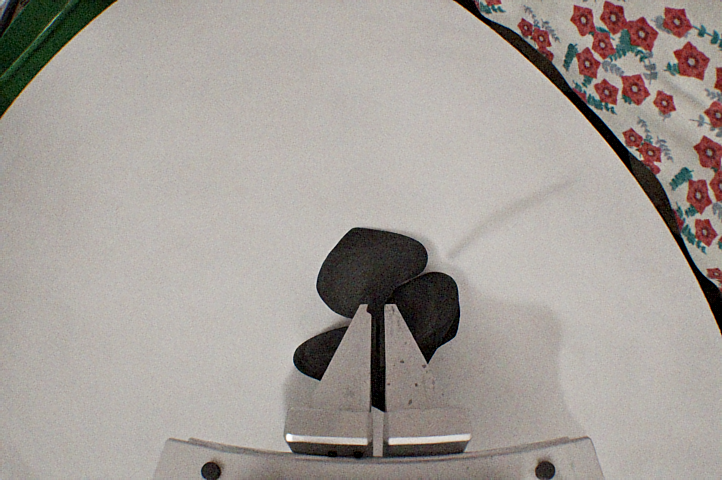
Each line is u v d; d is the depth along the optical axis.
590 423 0.210
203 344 0.263
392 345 0.122
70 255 0.304
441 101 0.288
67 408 0.263
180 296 0.275
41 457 0.252
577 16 0.216
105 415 0.257
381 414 0.235
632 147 0.250
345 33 0.322
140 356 0.267
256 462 0.081
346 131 0.291
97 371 0.268
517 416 0.222
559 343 0.230
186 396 0.254
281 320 0.260
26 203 0.340
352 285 0.172
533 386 0.225
